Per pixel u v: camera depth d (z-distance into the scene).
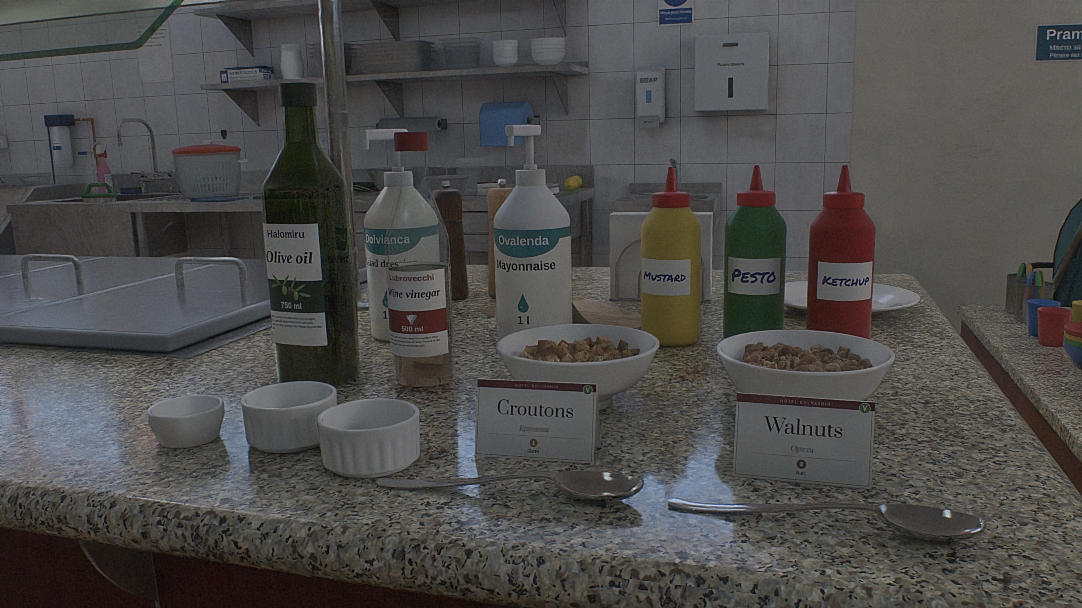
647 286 0.976
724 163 3.602
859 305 0.911
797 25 3.406
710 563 0.488
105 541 0.596
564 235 0.974
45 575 0.919
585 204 3.733
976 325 2.142
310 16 4.010
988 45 3.228
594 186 3.773
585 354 0.778
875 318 1.094
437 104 3.917
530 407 0.654
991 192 3.331
